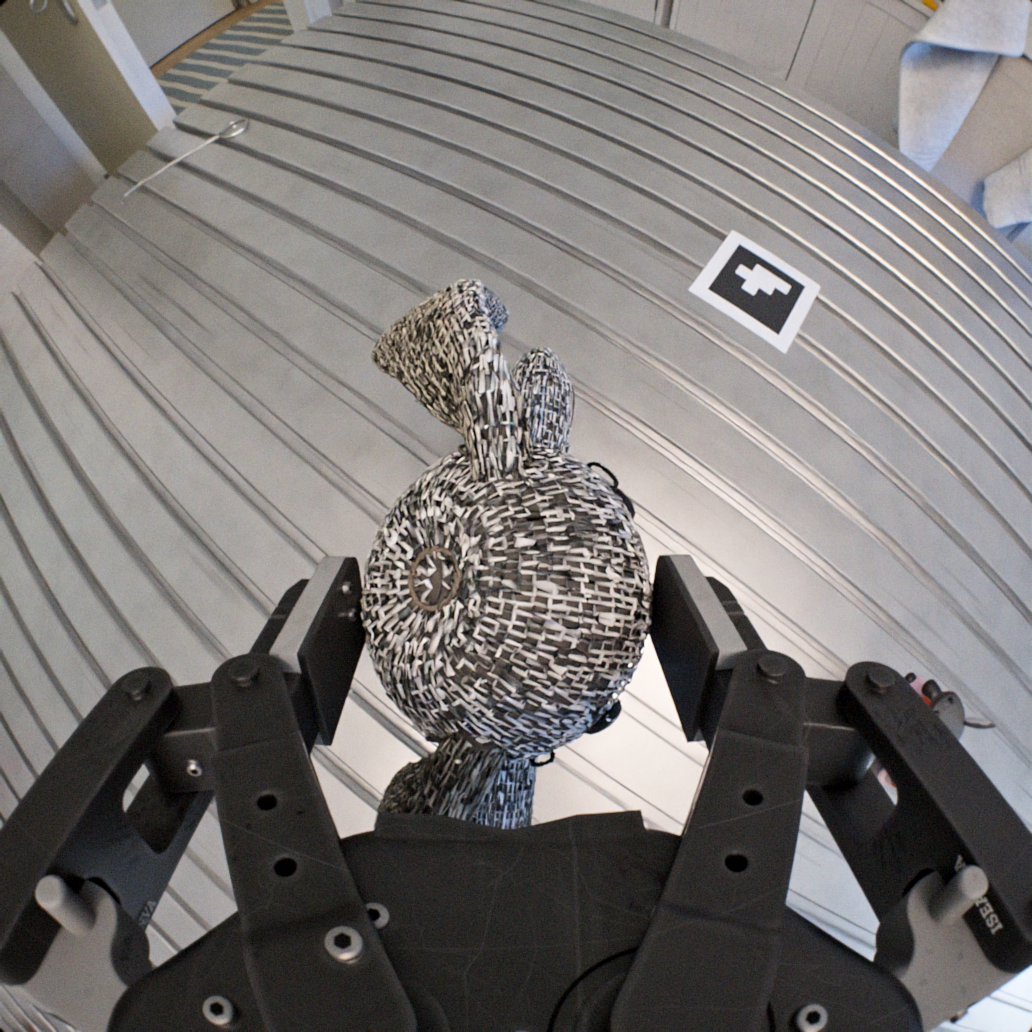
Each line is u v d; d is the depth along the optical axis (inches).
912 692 2.68
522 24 16.11
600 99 14.58
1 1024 6.99
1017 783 9.25
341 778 10.33
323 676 3.57
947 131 14.06
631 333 12.32
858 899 9.03
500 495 3.94
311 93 15.37
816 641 10.62
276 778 2.07
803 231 13.08
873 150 14.33
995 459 11.61
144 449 12.13
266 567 11.33
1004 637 10.26
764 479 11.43
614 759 10.23
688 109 14.43
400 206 13.52
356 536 11.42
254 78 16.11
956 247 13.11
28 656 10.92
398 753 10.37
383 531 4.54
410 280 13.16
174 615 11.13
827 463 11.47
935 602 10.60
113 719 2.44
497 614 3.65
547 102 14.54
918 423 11.64
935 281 12.72
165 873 2.35
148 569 11.82
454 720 3.88
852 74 26.66
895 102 26.03
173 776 2.77
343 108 15.17
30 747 10.30
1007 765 9.43
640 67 15.15
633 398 11.94
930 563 10.83
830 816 2.81
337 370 12.35
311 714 3.43
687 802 9.94
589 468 4.70
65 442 12.37
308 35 16.85
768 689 2.88
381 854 1.99
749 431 12.05
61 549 11.60
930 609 10.57
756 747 2.25
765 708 2.74
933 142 14.97
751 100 14.92
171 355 12.75
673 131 14.13
